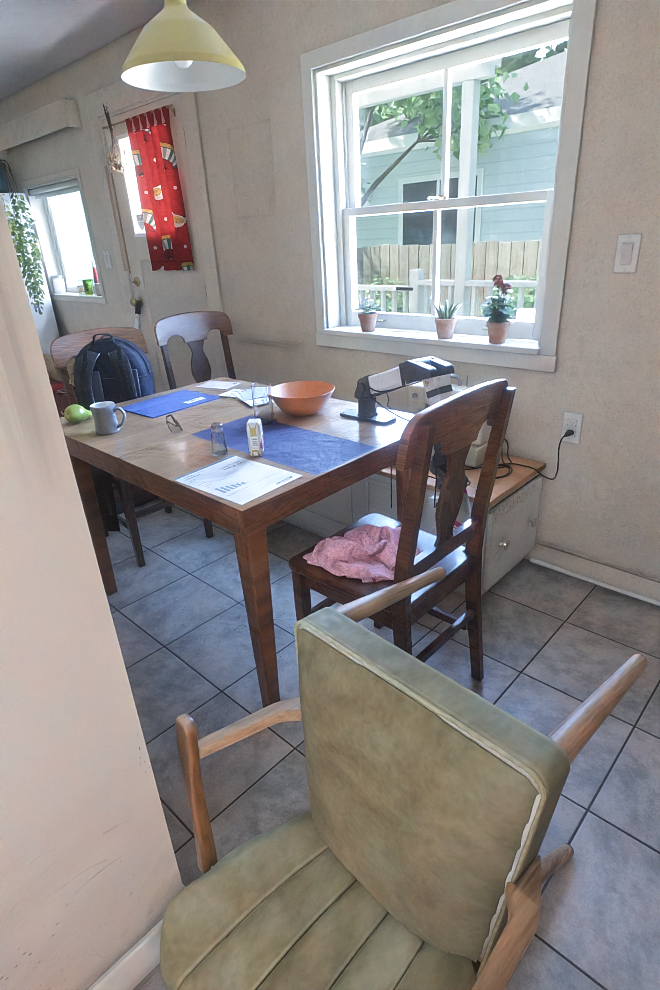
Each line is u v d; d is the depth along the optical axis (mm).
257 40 2503
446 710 896
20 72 3619
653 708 1687
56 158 4009
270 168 2703
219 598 2322
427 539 1757
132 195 3585
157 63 1633
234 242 3050
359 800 1026
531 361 2135
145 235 3587
